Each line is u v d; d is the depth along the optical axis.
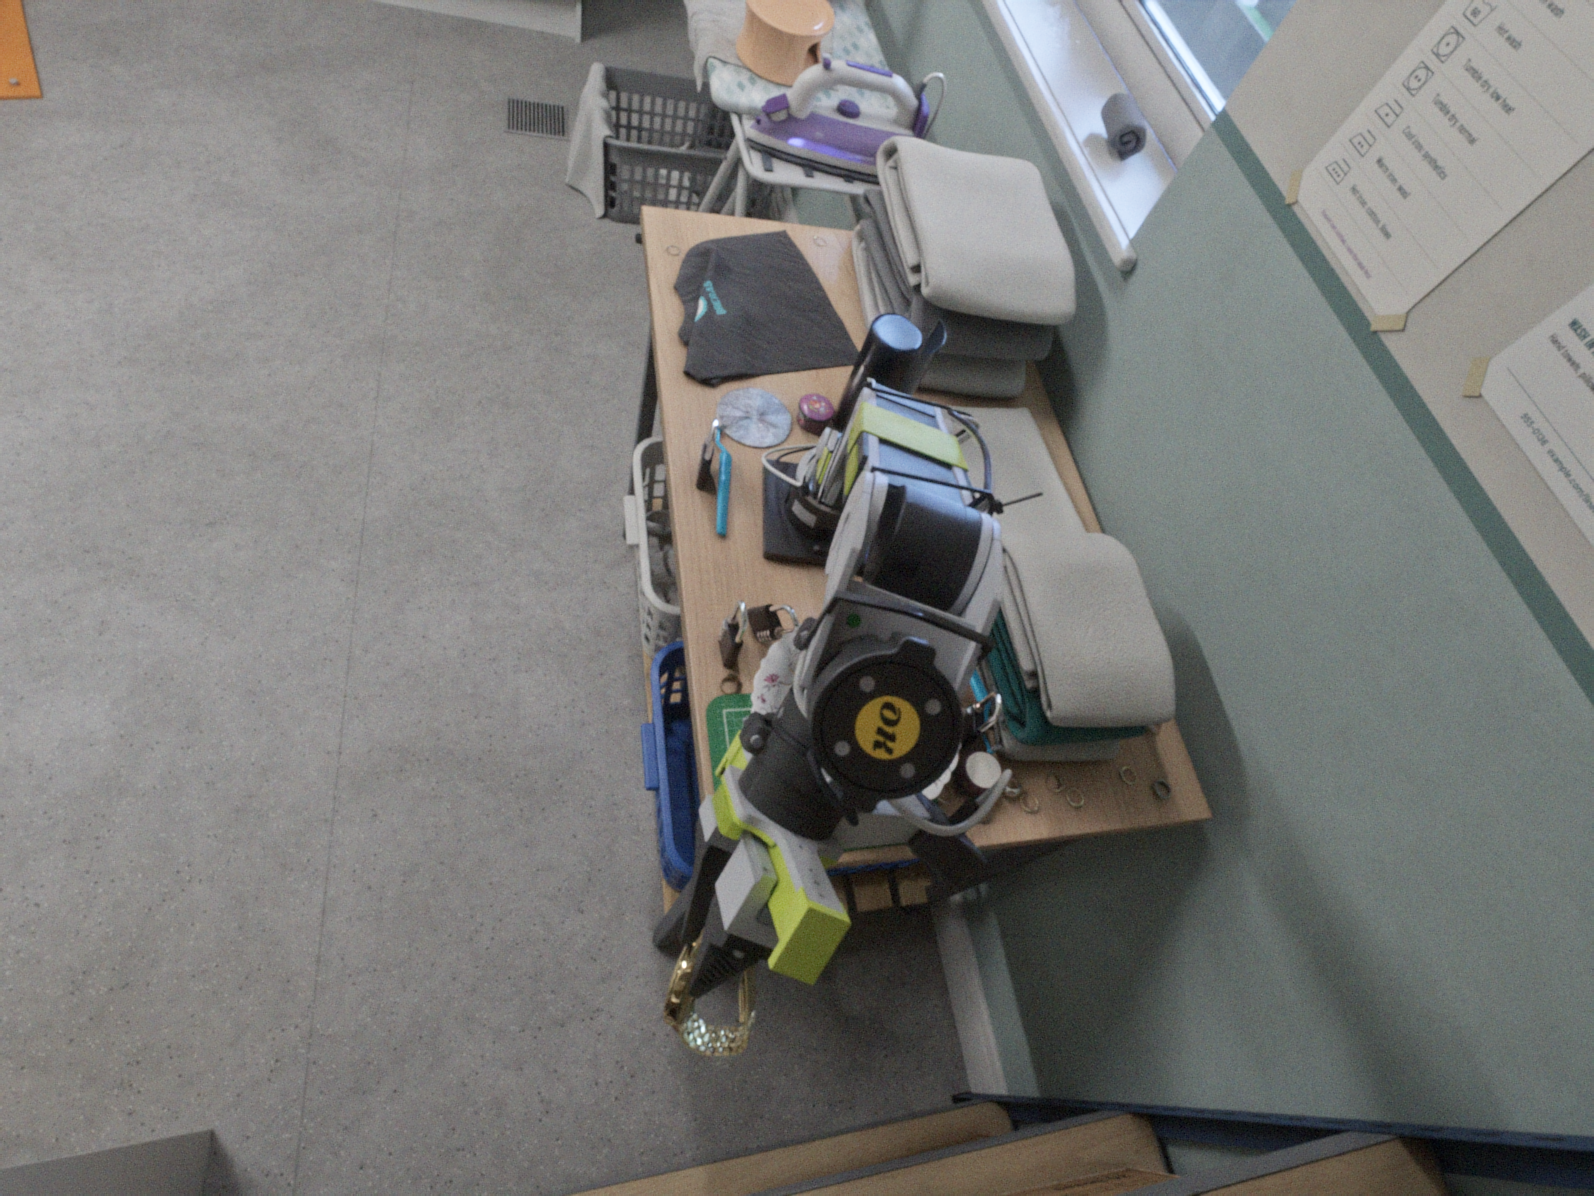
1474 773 0.697
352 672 1.620
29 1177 0.805
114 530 1.639
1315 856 0.844
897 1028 1.550
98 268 1.933
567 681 1.724
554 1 2.800
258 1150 1.236
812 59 1.449
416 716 1.610
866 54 1.532
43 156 2.055
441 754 1.587
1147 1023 1.089
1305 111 0.837
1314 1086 0.850
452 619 1.727
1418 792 0.742
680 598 0.928
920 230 1.043
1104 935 1.172
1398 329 0.748
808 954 0.333
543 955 1.461
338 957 1.381
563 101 2.705
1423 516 0.732
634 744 1.694
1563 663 0.634
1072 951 1.245
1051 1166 0.998
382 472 1.856
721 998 1.500
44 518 1.616
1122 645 0.848
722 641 0.878
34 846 1.351
